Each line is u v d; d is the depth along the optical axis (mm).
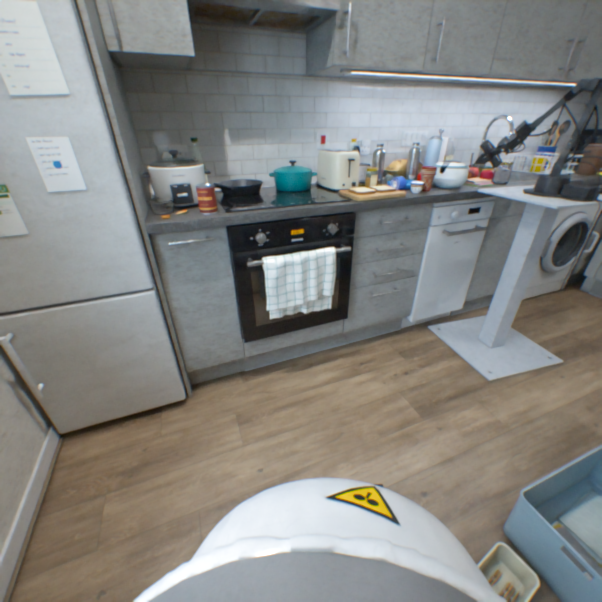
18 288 1018
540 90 2189
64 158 904
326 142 1787
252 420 1439
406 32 1383
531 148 2416
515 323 2123
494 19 1505
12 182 888
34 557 985
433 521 72
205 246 1254
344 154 1522
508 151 1515
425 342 1947
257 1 1124
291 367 1756
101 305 1143
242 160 1672
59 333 1134
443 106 1966
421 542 60
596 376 1666
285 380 1666
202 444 1332
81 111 872
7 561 930
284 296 1376
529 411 1467
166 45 1105
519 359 1776
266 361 1760
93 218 1004
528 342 1914
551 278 2388
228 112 1543
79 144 904
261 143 1668
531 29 1602
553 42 1687
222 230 1249
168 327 1387
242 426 1411
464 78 1668
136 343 1267
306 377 1684
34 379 1179
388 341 1960
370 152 1928
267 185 1786
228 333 1495
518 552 982
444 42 1467
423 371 1716
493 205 1737
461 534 1027
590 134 2397
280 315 1459
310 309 1520
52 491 1165
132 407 1407
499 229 1879
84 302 1121
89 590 913
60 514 1095
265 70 1518
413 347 1904
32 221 948
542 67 1735
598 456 1099
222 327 1467
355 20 1287
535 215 1486
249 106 1565
